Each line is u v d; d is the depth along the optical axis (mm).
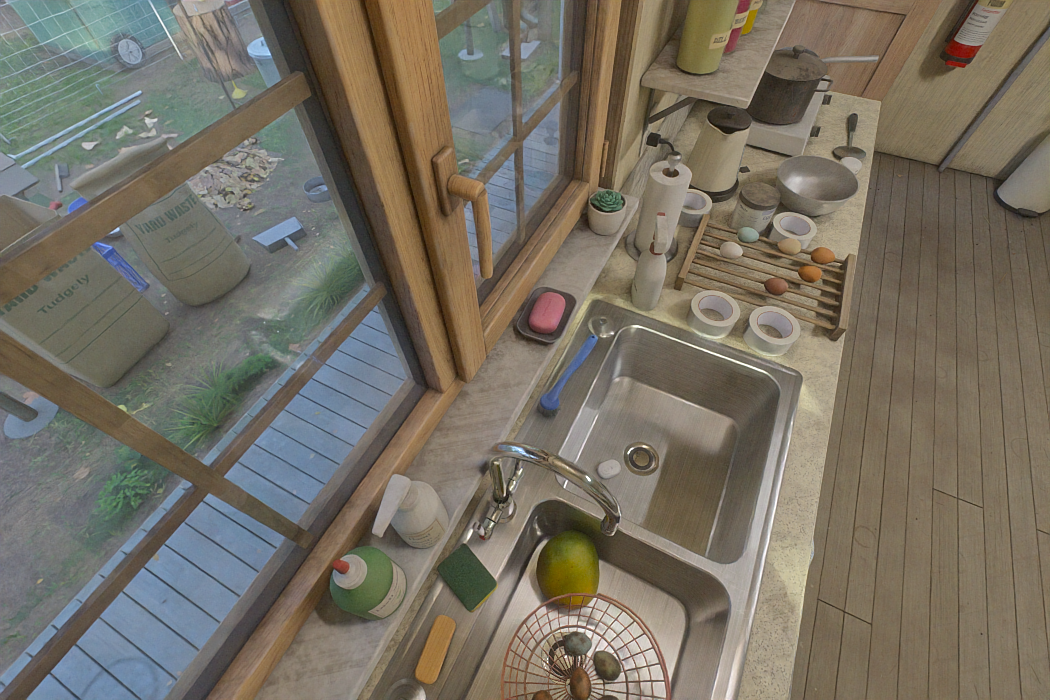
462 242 581
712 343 1134
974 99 2679
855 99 1762
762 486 935
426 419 736
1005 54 2490
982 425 1982
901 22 2354
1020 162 2791
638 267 1144
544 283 961
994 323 2285
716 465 1181
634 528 894
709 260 1298
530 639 927
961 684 1481
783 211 1408
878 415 2018
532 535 1017
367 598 545
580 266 986
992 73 2566
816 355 1113
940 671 1502
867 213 2759
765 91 1478
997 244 2592
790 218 1329
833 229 1359
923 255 2554
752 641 789
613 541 953
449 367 739
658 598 1015
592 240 1031
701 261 1253
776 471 951
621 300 1221
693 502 1130
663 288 1242
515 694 924
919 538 1731
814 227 1295
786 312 1127
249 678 550
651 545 879
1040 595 1618
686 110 1645
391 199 464
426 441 767
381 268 540
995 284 2426
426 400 754
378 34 363
